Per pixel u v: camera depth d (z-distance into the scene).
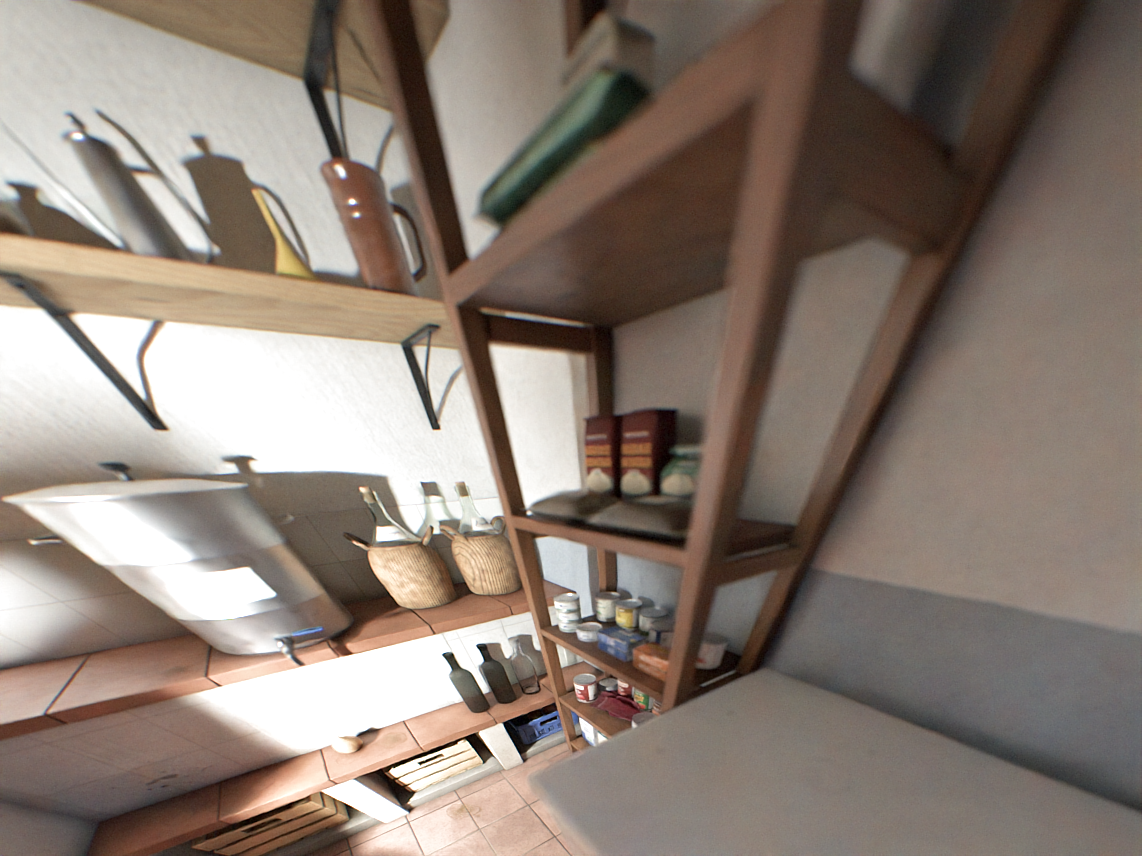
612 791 0.417
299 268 0.578
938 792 0.404
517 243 0.337
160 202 0.554
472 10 0.452
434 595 1.019
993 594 0.413
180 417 0.701
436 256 0.423
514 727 1.374
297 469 0.839
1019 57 0.226
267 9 0.459
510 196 0.355
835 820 0.378
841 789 0.411
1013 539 0.376
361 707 1.021
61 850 0.746
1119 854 0.339
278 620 0.776
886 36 0.231
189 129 0.529
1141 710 0.380
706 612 0.473
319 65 0.522
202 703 0.790
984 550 0.397
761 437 0.495
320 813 1.101
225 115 0.536
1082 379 0.295
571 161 0.309
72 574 0.761
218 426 0.733
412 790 1.272
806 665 0.662
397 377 0.823
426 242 0.714
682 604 0.463
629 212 0.281
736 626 0.732
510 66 0.457
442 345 0.808
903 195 0.240
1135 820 0.368
